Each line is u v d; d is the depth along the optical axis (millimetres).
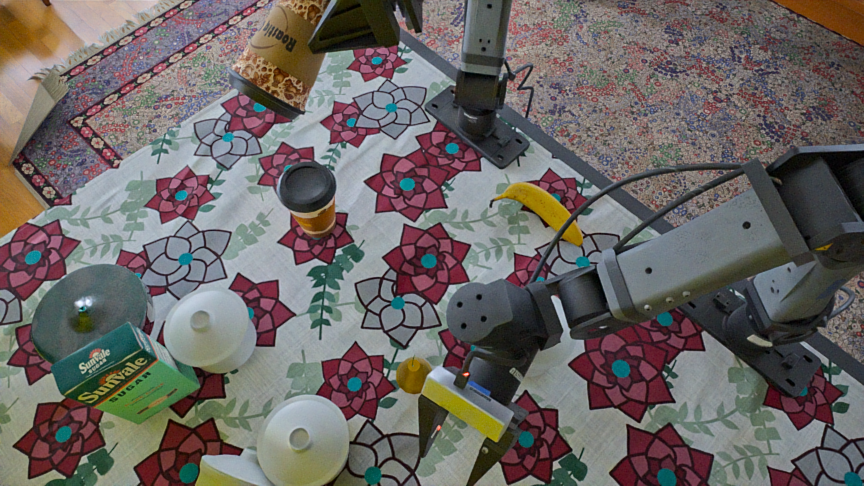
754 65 2013
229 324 697
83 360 586
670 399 740
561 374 756
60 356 685
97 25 2123
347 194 893
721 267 459
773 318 636
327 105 980
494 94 818
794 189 436
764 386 748
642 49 2052
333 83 1005
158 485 691
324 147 937
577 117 1901
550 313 564
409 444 714
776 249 428
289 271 829
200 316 695
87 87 1969
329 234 858
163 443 715
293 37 510
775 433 719
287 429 634
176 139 946
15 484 692
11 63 2030
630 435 718
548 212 838
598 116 1902
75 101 1938
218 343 686
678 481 692
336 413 653
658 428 722
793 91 1954
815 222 420
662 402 738
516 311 516
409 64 1026
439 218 871
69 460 705
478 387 571
